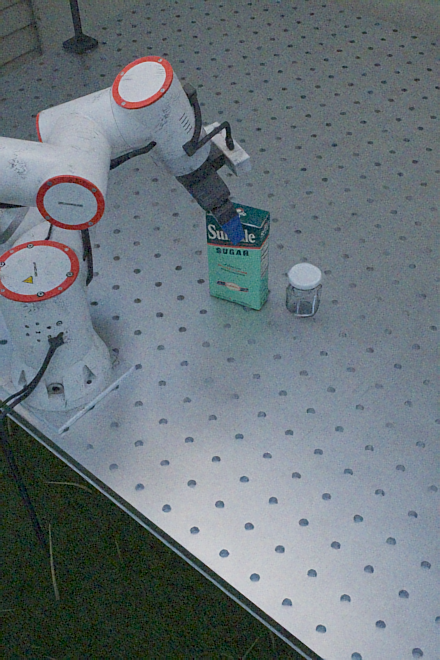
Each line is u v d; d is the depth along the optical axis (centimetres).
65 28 312.8
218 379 124.7
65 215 97.6
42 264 110.7
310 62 184.3
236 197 153.5
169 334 131.2
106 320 133.9
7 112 176.1
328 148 162.5
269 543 106.2
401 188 153.2
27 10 320.4
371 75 179.6
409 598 100.5
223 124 108.4
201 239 146.1
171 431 118.6
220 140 114.2
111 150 103.9
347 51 186.7
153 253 144.2
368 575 102.7
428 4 197.7
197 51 189.8
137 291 138.1
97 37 196.0
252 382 124.0
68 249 112.5
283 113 171.3
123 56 189.6
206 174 112.6
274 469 113.6
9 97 180.0
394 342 128.1
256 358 127.1
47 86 182.4
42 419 120.1
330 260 141.0
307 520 108.2
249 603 102.1
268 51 188.2
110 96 101.5
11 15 316.4
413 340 128.2
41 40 329.6
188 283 138.8
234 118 170.9
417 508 108.6
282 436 117.2
